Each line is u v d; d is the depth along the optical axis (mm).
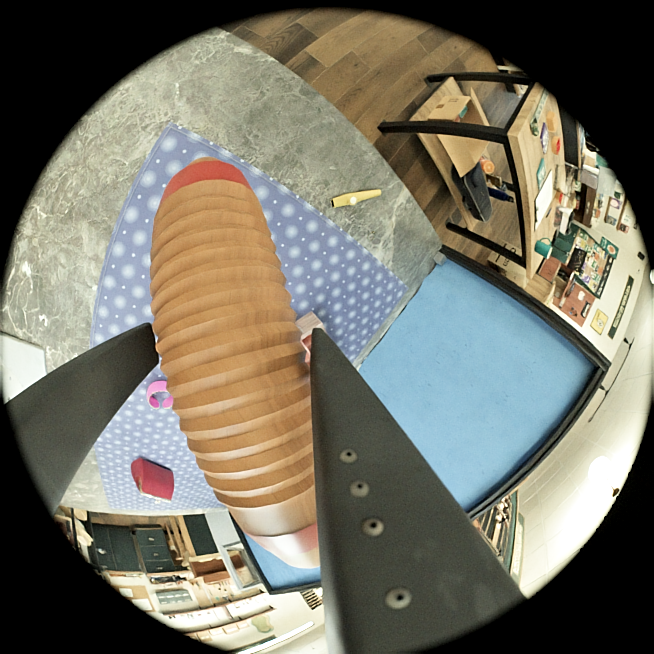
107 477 499
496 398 496
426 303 706
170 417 523
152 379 437
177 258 76
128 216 250
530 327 473
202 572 1314
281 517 78
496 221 2005
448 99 707
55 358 263
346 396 53
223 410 75
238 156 289
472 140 926
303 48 500
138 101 140
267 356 83
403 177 1216
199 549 1493
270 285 92
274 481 77
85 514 1061
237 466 74
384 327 756
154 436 527
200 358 74
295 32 415
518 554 1046
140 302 340
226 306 80
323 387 56
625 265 2316
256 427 78
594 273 3037
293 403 87
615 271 2593
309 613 2407
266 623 1857
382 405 51
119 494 577
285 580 754
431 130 717
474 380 549
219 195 87
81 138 118
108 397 59
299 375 93
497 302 551
